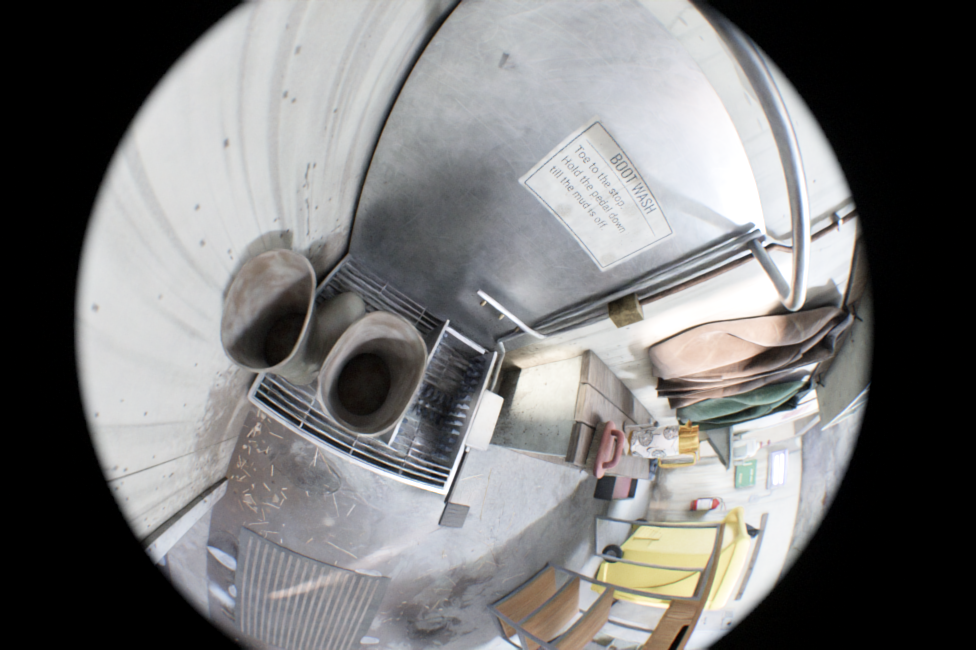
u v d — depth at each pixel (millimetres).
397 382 345
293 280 248
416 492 648
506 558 702
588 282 435
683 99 97
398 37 112
